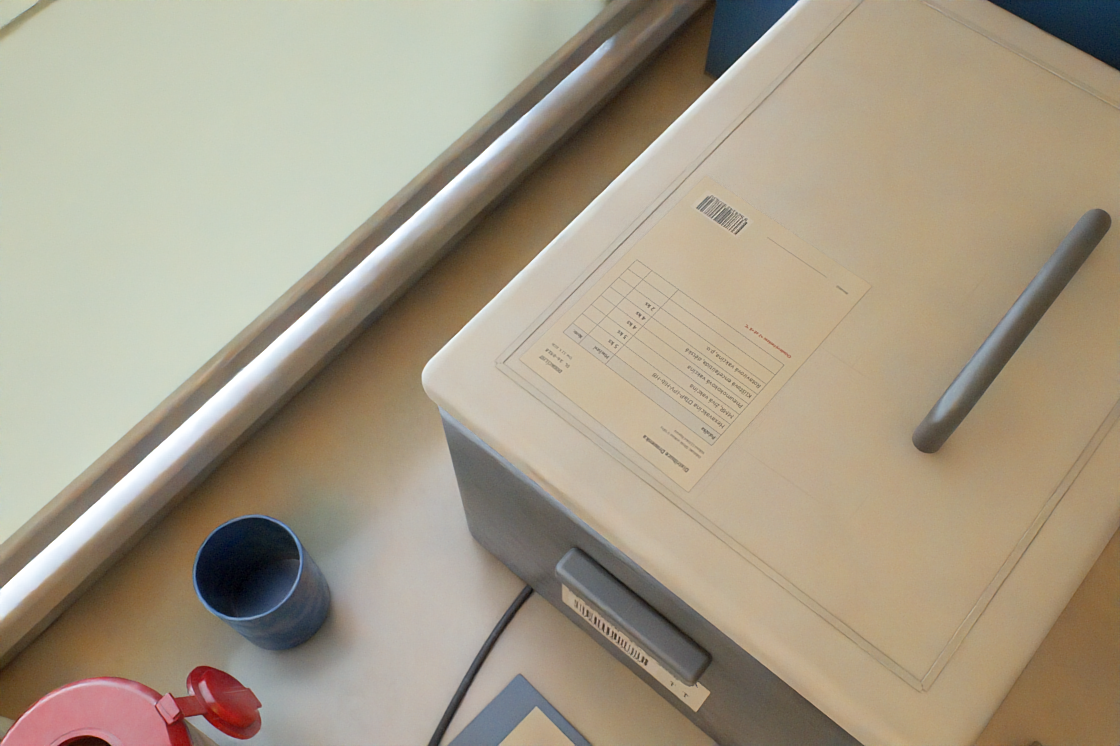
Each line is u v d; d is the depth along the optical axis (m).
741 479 0.498
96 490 0.640
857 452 0.503
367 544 0.740
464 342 0.533
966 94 0.598
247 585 0.725
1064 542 0.483
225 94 0.533
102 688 0.534
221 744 0.683
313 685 0.698
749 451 0.504
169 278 0.586
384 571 0.732
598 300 0.542
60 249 0.509
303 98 0.582
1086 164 0.575
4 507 0.595
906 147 0.582
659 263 0.551
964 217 0.561
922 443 0.497
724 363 0.525
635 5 0.808
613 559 0.524
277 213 0.628
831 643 0.464
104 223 0.522
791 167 0.577
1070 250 0.506
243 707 0.575
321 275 0.693
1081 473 0.497
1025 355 0.525
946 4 0.628
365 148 0.658
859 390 0.518
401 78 0.643
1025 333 0.489
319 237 0.678
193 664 0.705
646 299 0.542
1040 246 0.553
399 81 0.643
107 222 0.523
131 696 0.532
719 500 0.494
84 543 0.648
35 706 0.532
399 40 0.618
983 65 0.607
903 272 0.547
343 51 0.585
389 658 0.705
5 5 0.411
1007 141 0.583
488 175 0.767
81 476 0.631
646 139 0.893
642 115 0.904
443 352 0.532
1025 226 0.558
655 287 0.545
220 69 0.520
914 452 0.503
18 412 0.556
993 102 0.595
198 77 0.512
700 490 0.496
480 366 0.526
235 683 0.589
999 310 0.536
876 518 0.489
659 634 0.530
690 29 0.946
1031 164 0.576
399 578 0.729
